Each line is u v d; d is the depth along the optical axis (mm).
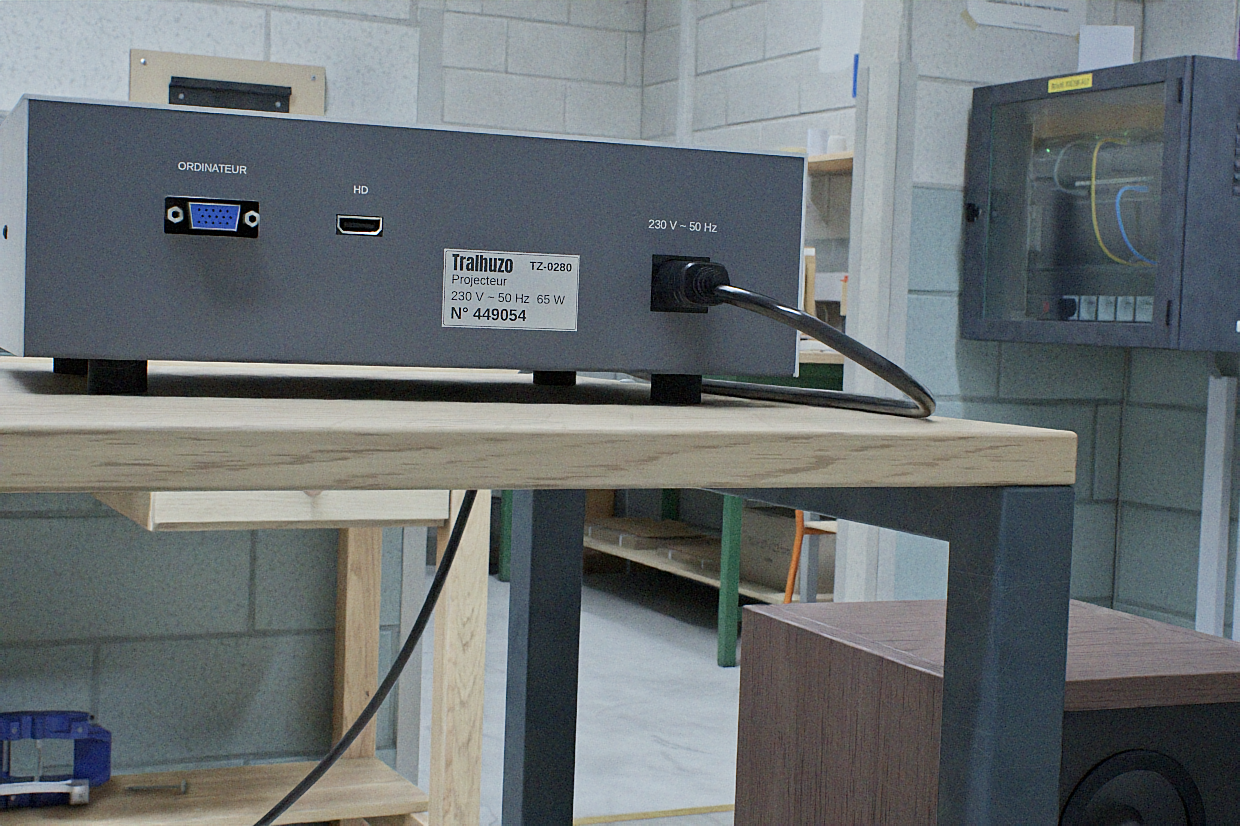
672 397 708
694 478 552
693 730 4427
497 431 524
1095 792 815
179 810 2774
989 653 608
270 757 3164
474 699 2701
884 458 581
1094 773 814
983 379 3758
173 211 608
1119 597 3925
